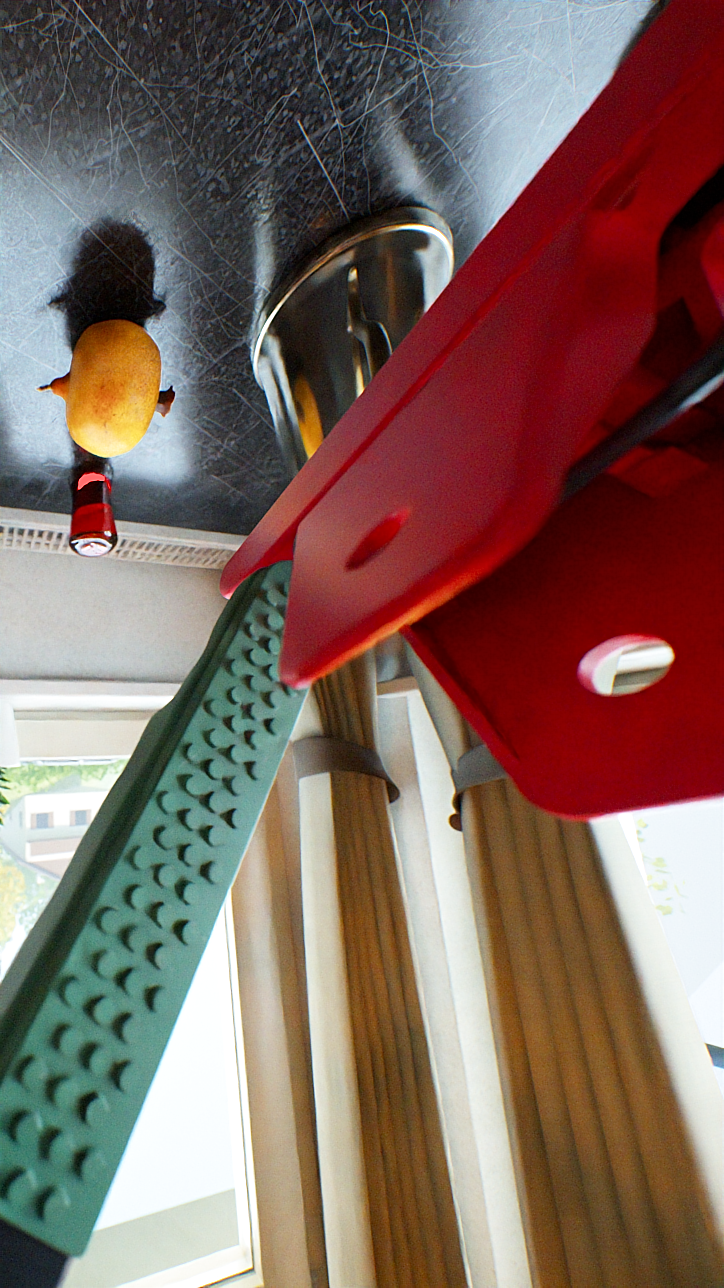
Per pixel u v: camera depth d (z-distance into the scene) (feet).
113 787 0.218
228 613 0.242
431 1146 2.029
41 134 0.709
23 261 0.887
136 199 0.794
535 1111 1.696
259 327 1.012
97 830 0.196
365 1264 1.838
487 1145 2.175
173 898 0.173
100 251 0.873
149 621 2.562
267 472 1.563
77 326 1.022
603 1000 1.480
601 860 1.509
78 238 0.851
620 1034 1.458
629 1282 1.449
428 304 0.818
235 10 0.596
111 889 0.165
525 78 0.663
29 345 1.065
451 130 0.717
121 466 1.511
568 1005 1.618
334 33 0.617
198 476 1.575
